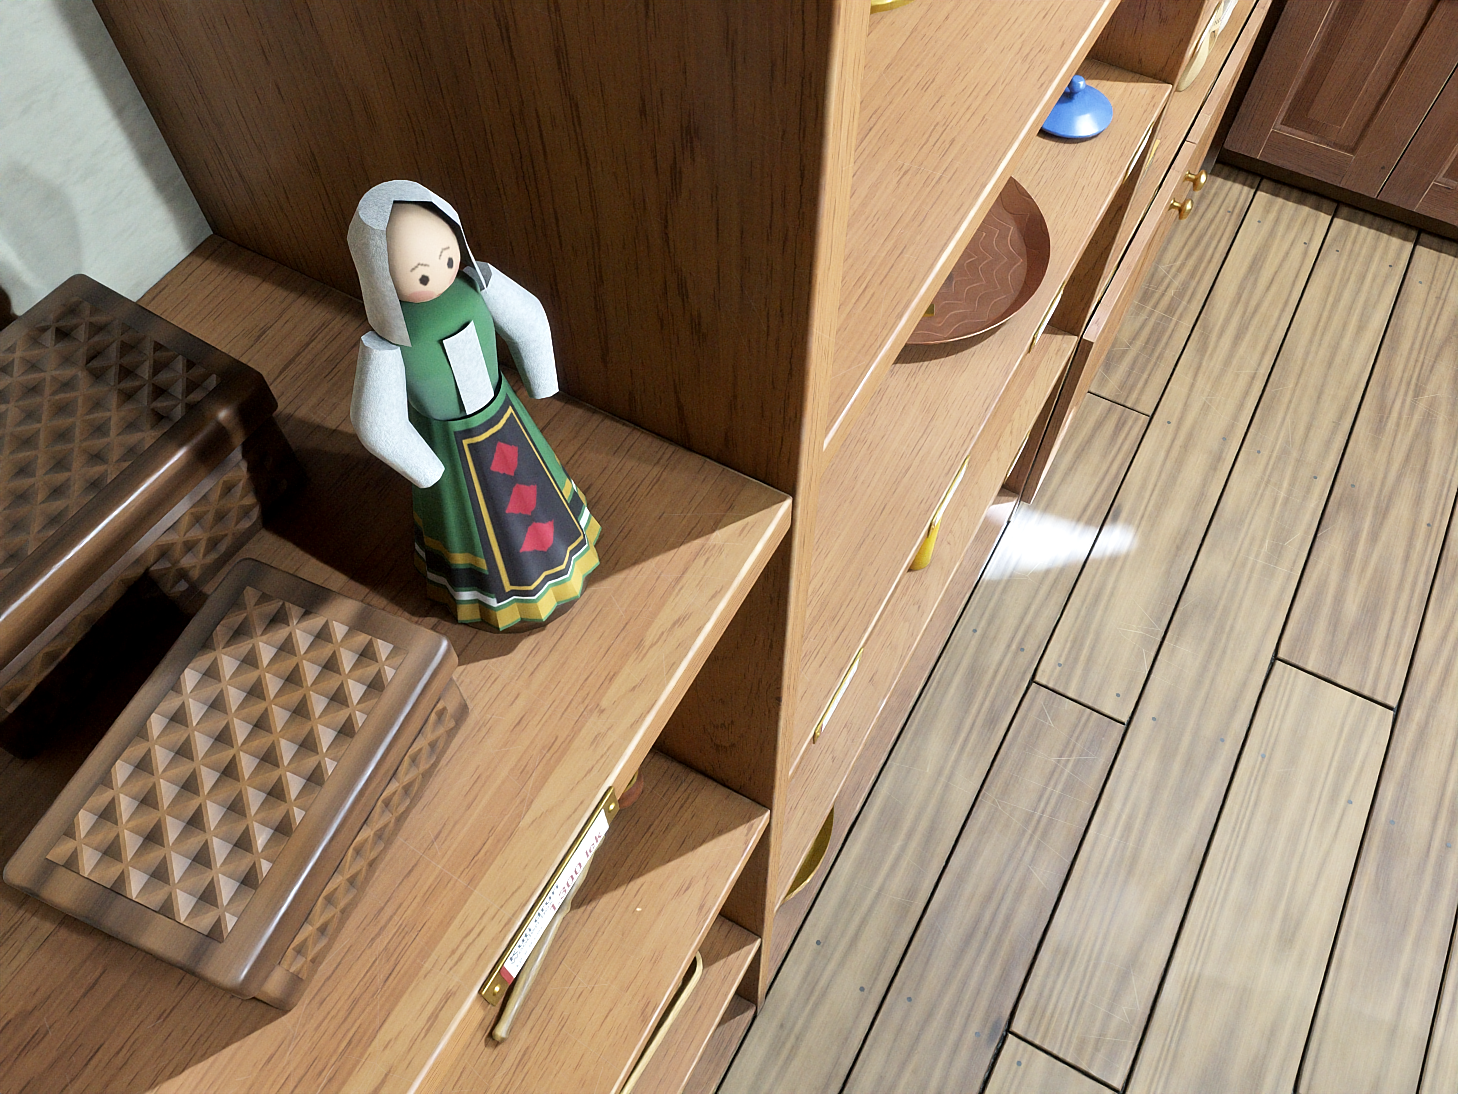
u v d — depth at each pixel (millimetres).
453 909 363
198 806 323
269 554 431
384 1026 345
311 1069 339
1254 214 2256
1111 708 1709
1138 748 1676
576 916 734
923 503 901
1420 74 1958
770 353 384
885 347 486
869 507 898
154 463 373
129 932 306
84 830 320
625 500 444
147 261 495
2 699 364
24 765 388
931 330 992
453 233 293
